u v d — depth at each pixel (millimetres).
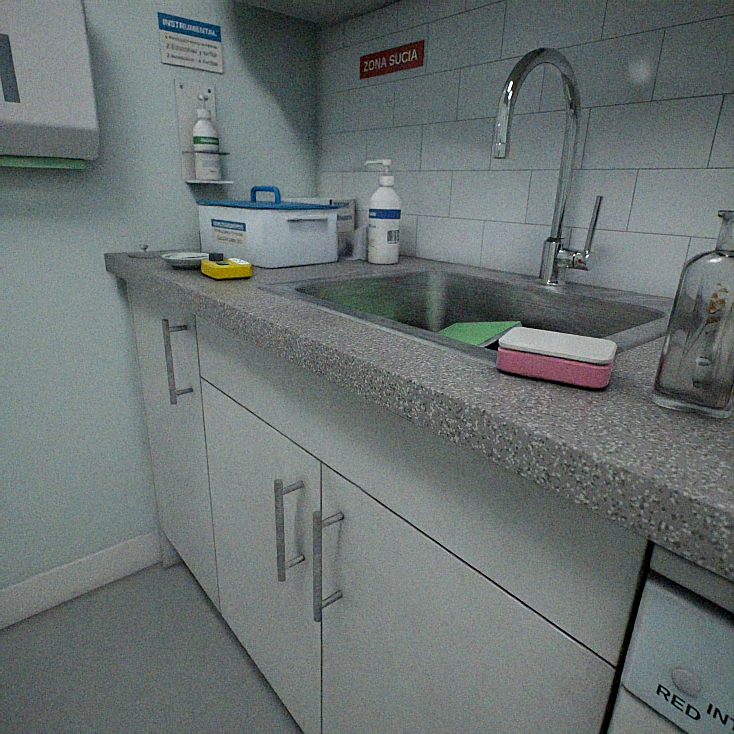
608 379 427
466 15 1017
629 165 839
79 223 1146
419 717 605
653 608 337
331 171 1440
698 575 317
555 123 920
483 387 431
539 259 997
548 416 378
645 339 579
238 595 1021
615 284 893
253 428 811
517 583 446
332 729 800
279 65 1345
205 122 1205
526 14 923
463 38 1032
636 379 461
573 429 359
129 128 1160
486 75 1008
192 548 1210
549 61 738
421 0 1093
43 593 1306
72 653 1204
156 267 991
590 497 331
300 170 1468
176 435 1135
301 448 704
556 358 435
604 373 420
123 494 1386
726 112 727
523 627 451
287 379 695
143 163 1198
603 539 374
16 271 1094
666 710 344
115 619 1300
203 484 1056
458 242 1142
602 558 378
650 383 452
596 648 397
